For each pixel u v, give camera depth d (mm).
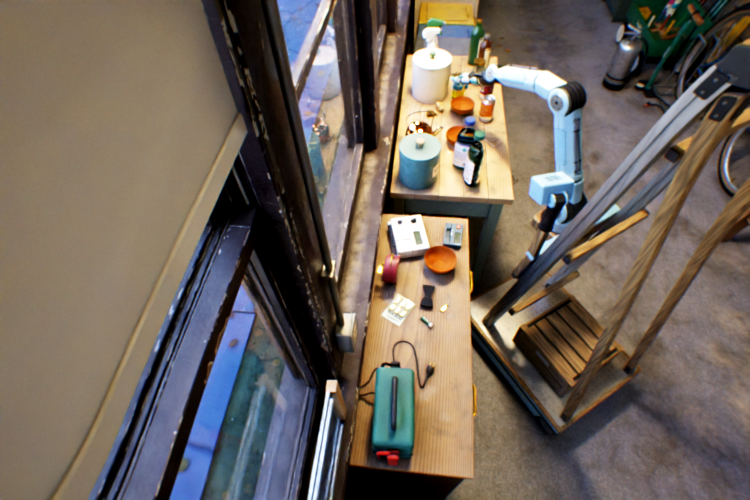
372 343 1404
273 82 538
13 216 214
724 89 779
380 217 1626
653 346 2228
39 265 230
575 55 3945
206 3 385
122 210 296
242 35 435
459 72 2323
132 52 290
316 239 829
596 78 3710
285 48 501
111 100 275
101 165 271
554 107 1454
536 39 4135
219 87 424
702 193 2860
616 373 1980
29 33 222
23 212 219
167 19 327
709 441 1952
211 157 420
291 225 673
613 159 3084
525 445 1975
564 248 1365
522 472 1907
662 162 3053
